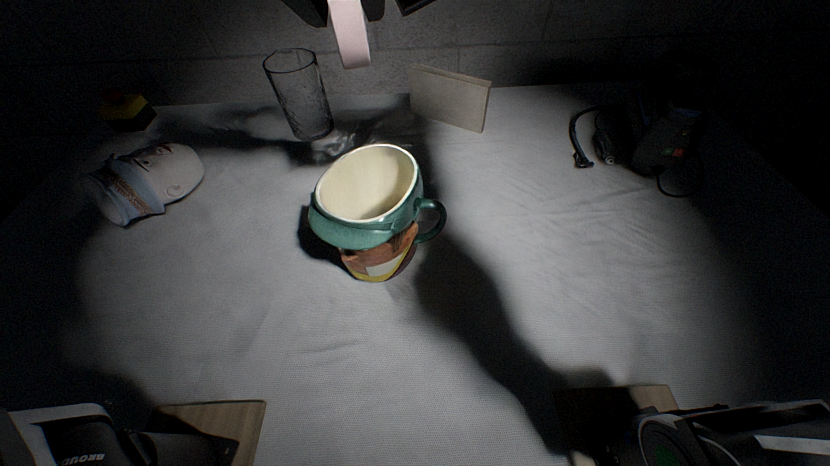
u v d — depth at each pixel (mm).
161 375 390
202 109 758
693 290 429
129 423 360
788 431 174
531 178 572
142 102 711
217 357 401
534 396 360
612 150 572
